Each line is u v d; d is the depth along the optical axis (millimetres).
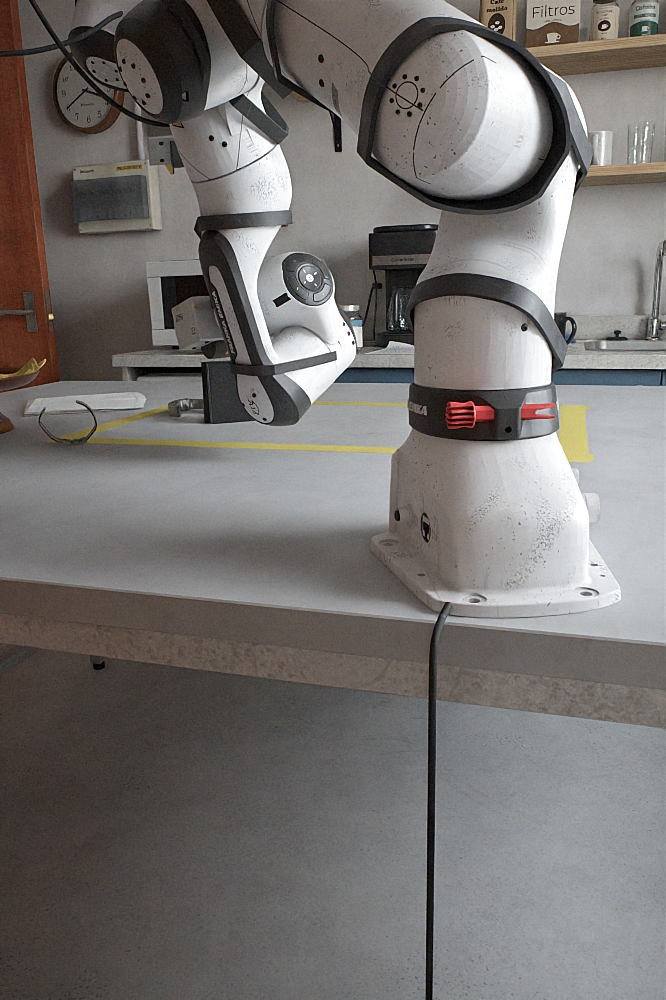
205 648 586
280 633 551
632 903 1338
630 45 1881
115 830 1563
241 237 858
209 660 588
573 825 1540
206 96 706
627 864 1430
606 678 488
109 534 719
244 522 745
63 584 599
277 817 1591
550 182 546
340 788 1679
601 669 487
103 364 2824
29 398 1721
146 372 2311
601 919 1306
